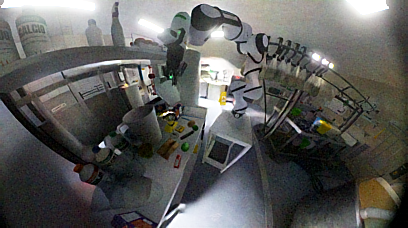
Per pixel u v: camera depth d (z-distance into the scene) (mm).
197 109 895
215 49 2538
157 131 463
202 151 1363
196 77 1168
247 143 470
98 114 304
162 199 233
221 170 964
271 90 2385
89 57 119
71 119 157
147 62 2536
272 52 1724
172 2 592
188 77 1055
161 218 169
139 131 349
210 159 1026
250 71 378
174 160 402
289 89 2133
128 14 583
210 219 521
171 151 444
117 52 194
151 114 375
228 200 686
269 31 952
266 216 405
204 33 189
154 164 371
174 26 176
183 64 232
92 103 259
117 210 145
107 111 360
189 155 433
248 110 2735
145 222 130
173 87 287
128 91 380
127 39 1405
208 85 3113
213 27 165
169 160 400
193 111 855
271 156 1070
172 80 268
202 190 824
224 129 598
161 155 420
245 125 635
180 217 541
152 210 188
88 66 839
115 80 1323
